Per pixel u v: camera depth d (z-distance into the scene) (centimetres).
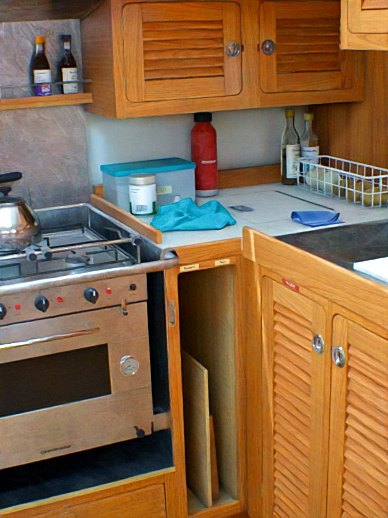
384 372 148.3
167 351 194.8
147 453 210.2
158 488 203.1
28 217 201.1
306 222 206.4
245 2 213.0
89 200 238.5
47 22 219.8
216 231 202.6
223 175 255.3
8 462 188.2
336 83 232.0
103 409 192.7
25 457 189.9
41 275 189.6
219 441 223.3
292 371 181.9
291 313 179.1
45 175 230.7
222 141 256.0
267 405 195.3
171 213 206.9
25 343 175.1
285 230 201.4
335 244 200.2
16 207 199.8
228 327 206.4
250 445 207.8
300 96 227.7
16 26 216.3
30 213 202.5
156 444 214.0
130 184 219.2
